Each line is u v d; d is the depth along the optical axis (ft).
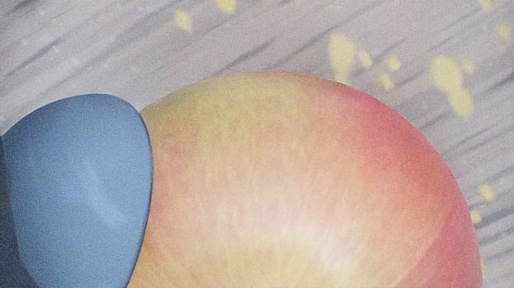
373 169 0.518
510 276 0.721
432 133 0.690
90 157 0.464
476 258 0.555
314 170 0.510
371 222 0.505
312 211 0.502
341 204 0.505
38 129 0.484
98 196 0.455
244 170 0.508
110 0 0.675
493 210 0.705
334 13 0.668
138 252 0.455
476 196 0.703
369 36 0.672
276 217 0.501
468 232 0.550
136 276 0.507
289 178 0.507
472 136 0.689
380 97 0.685
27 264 0.455
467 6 0.662
